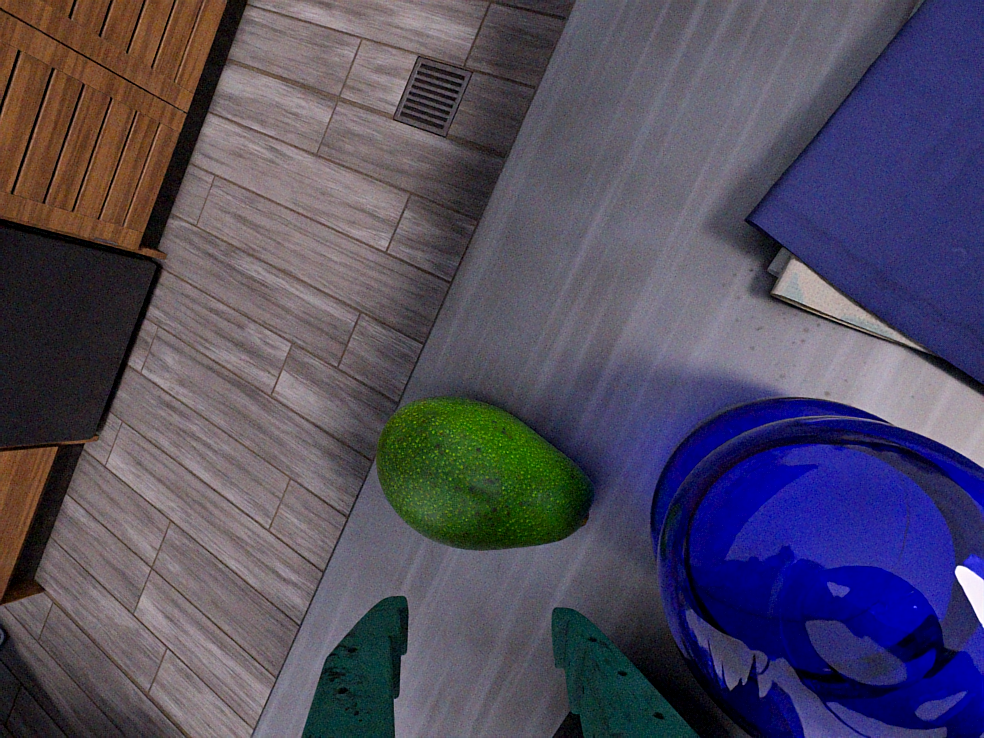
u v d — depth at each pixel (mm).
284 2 1327
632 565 209
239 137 1361
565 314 223
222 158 1379
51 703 1513
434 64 1168
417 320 1154
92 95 1122
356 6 1249
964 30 165
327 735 74
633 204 215
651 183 213
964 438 174
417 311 1155
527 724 221
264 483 1282
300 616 1227
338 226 1240
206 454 1352
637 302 213
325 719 77
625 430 212
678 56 211
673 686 202
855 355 186
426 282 1151
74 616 1497
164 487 1398
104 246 1314
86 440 1467
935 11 165
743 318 199
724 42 205
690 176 208
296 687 262
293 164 1295
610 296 216
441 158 1151
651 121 214
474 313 238
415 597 241
